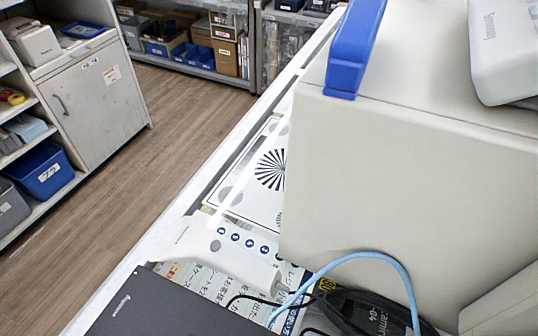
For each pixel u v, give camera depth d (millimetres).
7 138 1264
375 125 199
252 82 2165
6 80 1330
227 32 2172
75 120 1496
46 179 1486
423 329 325
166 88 2351
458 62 227
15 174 1516
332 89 196
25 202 1446
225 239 368
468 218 216
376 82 211
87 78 1479
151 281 365
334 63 183
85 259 1403
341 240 306
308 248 347
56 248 1444
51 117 1384
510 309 219
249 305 368
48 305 1267
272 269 362
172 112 2143
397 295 328
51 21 1690
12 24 1252
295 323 354
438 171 201
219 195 482
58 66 1334
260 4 1748
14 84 1320
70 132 1493
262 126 594
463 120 184
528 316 207
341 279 360
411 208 234
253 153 544
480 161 183
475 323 256
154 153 1866
